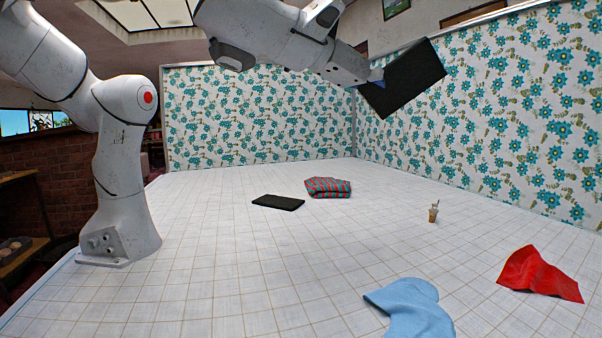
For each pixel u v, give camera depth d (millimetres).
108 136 347
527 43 460
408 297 294
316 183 871
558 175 429
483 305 250
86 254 376
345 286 349
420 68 353
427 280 334
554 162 440
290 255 452
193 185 1002
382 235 511
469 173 759
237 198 818
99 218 377
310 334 255
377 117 1336
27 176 1072
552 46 389
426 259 395
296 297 329
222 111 1347
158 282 345
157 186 990
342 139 1608
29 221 1218
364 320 272
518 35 481
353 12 2774
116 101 325
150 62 4615
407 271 368
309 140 1540
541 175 482
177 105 1261
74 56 259
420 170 1030
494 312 231
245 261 431
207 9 231
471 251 392
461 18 1324
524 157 536
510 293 254
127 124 348
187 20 3385
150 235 444
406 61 348
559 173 426
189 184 1020
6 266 807
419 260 395
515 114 551
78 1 1656
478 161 715
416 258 403
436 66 347
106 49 3238
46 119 4568
